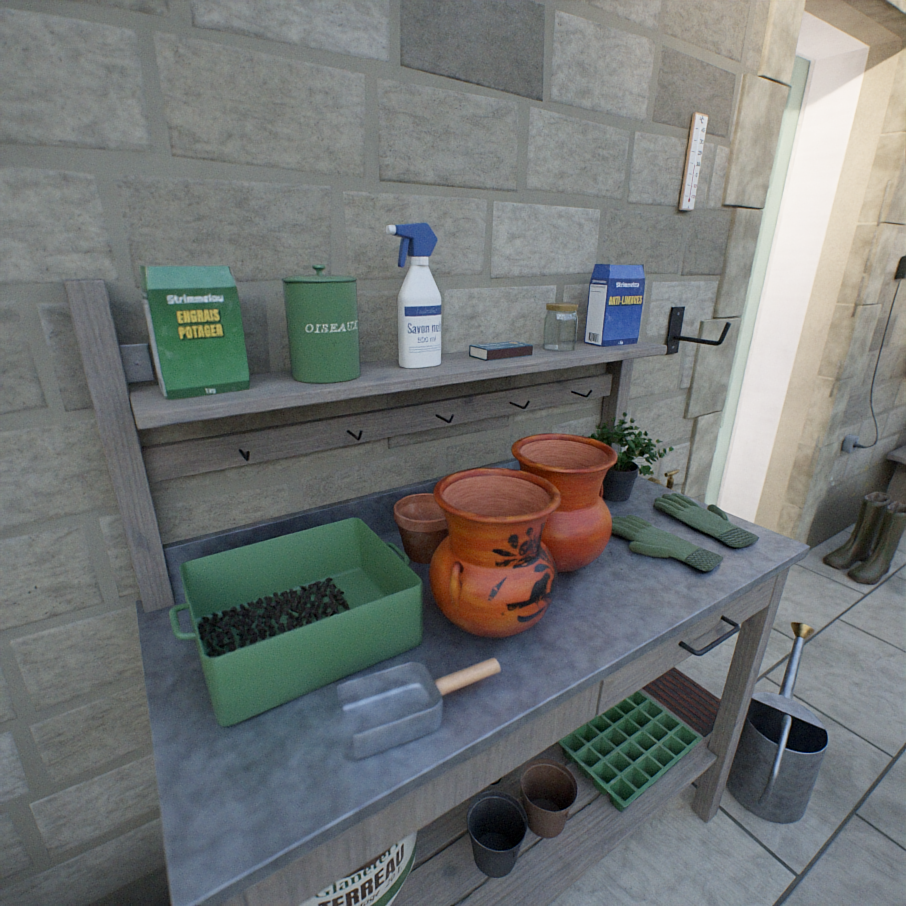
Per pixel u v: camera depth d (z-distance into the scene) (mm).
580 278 1292
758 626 1201
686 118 1320
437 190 1017
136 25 706
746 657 1242
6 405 756
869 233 2126
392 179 959
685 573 1029
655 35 1188
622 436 1288
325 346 835
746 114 1417
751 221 1581
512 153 1078
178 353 743
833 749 1658
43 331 754
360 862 659
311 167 880
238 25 766
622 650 826
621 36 1136
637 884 1297
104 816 1040
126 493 830
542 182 1142
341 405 1047
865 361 2439
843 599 2396
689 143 1338
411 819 689
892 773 1579
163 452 867
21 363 751
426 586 987
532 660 805
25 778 935
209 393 784
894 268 2292
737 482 2812
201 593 874
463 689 750
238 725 689
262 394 791
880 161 2053
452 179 1023
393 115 924
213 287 745
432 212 1025
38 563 839
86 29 679
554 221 1193
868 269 2152
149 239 787
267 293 906
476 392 1220
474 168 1041
